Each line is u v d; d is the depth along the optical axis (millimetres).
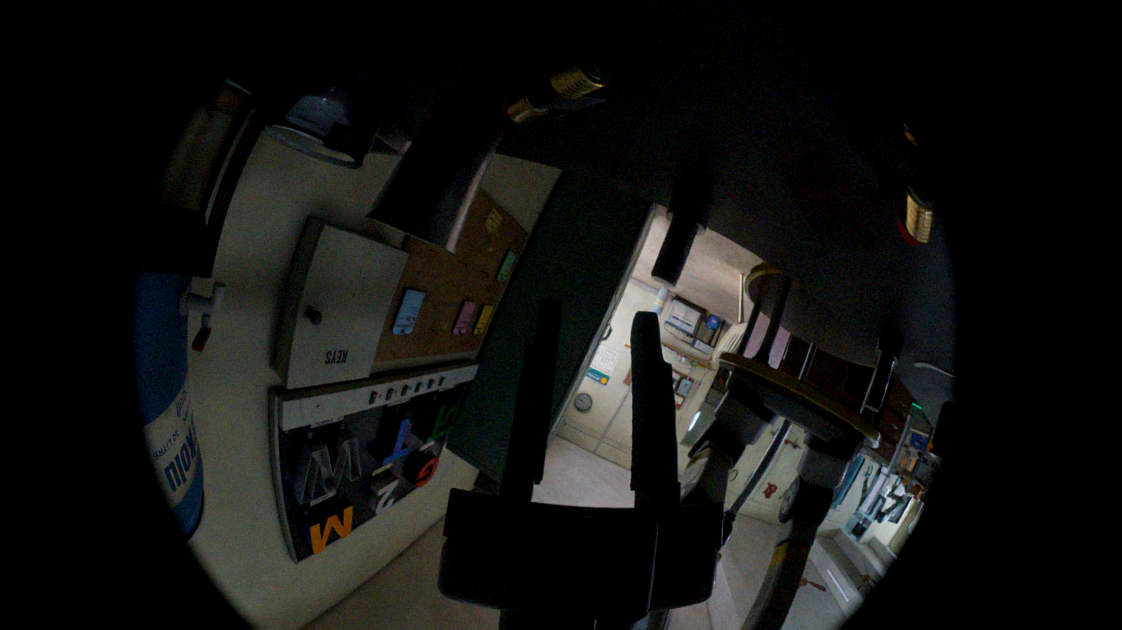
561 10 63
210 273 107
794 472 3997
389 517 1264
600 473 4410
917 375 96
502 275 1332
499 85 135
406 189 161
